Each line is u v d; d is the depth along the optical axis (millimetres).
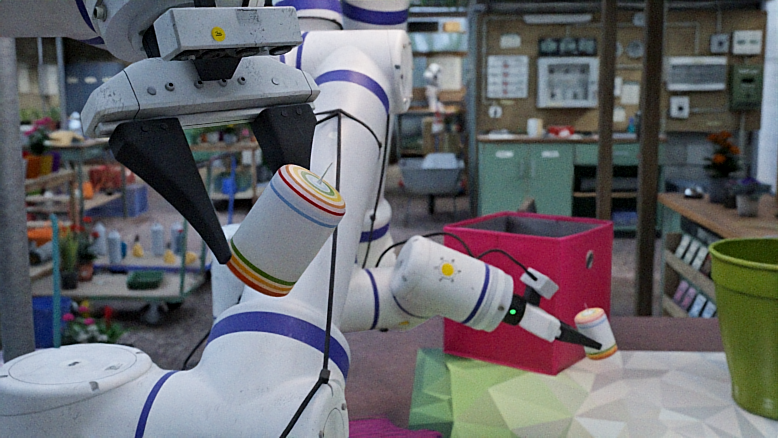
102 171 9359
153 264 6038
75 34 770
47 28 760
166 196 547
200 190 545
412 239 1367
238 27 547
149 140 538
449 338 1938
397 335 2092
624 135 8152
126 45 609
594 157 7889
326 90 1201
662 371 1824
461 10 14864
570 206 7964
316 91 629
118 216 9464
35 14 746
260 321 922
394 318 1439
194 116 574
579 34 8235
